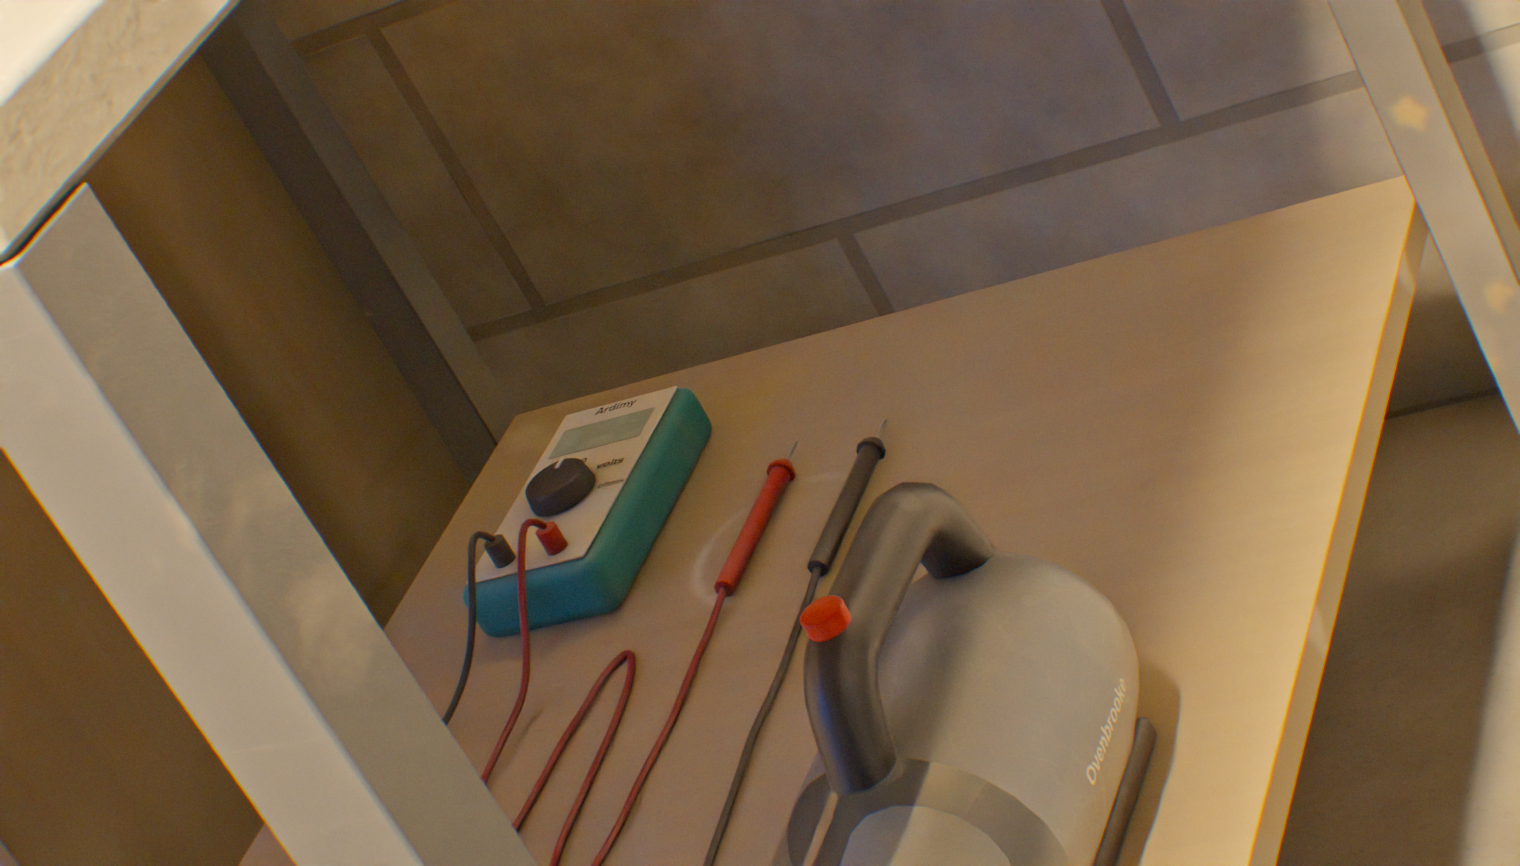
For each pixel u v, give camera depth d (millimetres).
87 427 583
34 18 606
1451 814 1362
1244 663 1171
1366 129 1556
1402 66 1372
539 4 1659
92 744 1531
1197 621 1209
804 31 1620
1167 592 1236
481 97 1706
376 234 1609
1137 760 1132
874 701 1026
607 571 1430
